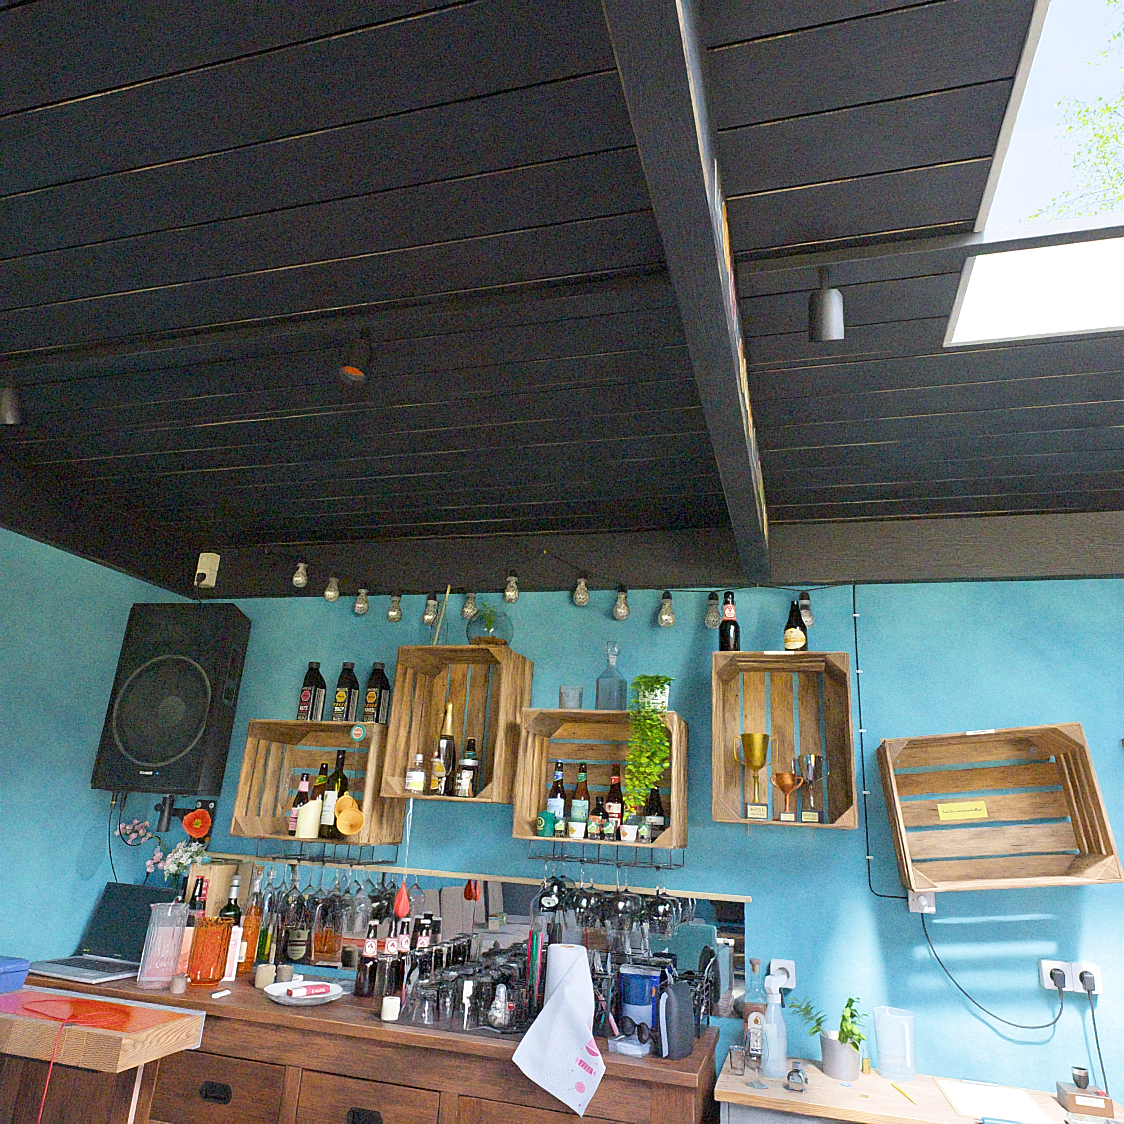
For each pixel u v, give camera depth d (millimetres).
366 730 2729
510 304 1637
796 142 1248
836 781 2540
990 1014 2227
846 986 2368
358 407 2159
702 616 2833
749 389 1879
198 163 1360
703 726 2714
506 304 1640
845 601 2713
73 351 1967
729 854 2568
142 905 2833
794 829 2538
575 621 2959
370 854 2899
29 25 1131
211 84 1207
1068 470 2275
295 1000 2335
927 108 1177
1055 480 2343
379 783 2743
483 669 2992
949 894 2368
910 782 2464
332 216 1464
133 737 2917
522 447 2336
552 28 1091
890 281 1549
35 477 2728
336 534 3185
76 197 1455
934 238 1421
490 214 1436
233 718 3155
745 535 2323
